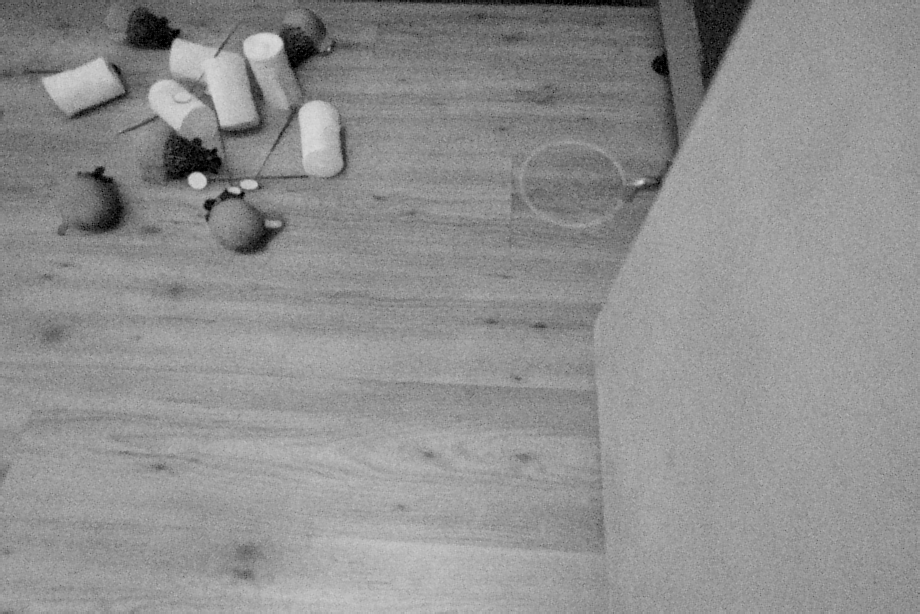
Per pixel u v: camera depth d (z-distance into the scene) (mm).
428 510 649
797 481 237
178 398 716
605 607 602
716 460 319
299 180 866
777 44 269
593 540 631
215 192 860
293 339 748
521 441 682
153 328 760
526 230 817
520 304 764
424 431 690
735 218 308
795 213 247
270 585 619
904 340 180
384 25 1019
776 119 267
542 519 642
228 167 881
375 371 726
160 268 802
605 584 612
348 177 867
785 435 248
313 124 835
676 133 891
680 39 759
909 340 178
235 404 711
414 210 837
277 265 800
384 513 649
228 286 786
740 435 291
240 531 644
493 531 638
